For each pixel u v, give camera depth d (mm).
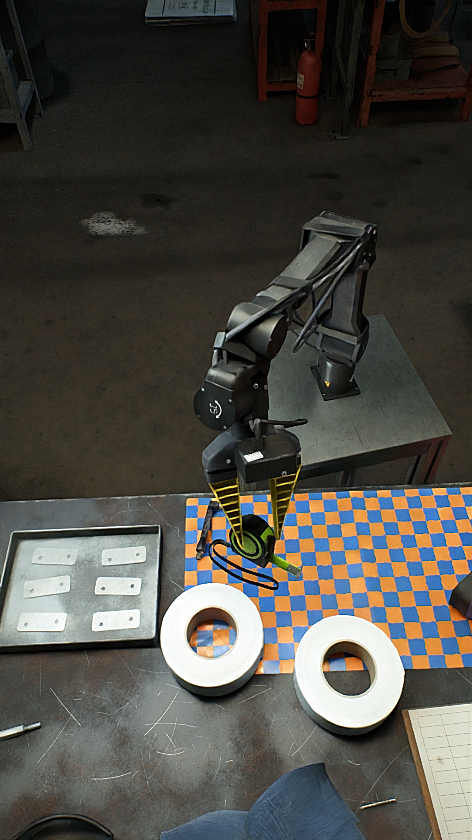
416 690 934
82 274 2866
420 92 3529
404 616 1003
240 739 897
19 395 2411
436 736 891
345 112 3482
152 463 2197
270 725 908
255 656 916
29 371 2489
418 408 1225
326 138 3589
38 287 2814
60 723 916
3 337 2615
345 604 1017
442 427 1194
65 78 4140
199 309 2700
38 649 975
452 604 994
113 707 928
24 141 3528
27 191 3307
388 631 988
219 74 4136
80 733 907
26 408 2369
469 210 3113
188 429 2289
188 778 869
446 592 1026
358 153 3478
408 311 2663
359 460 1183
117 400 2384
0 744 901
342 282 1027
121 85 4063
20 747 898
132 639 960
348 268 887
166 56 4326
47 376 2470
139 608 1017
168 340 2584
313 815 834
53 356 2539
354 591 1030
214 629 996
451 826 825
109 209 3190
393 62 3535
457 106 3784
